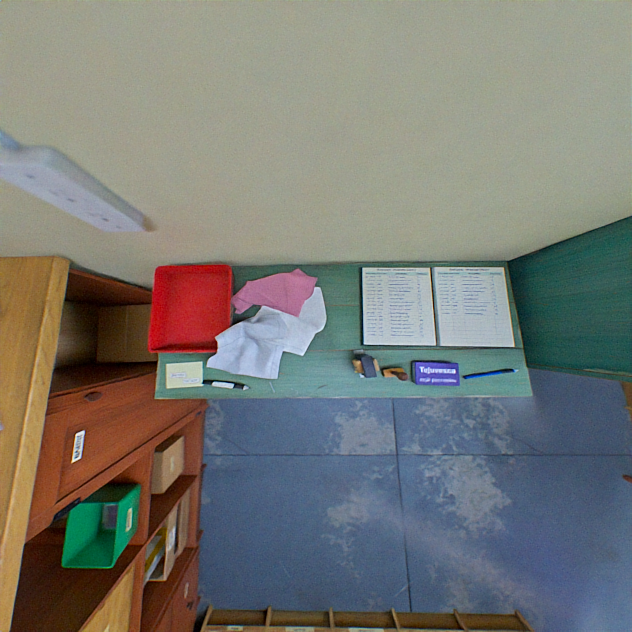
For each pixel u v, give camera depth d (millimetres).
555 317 416
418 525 1040
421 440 1102
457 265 487
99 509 690
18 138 183
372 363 401
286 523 1056
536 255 447
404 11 114
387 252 450
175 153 201
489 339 445
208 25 118
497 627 932
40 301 414
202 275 497
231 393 454
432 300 472
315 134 183
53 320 424
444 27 120
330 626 942
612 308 338
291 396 450
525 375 445
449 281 467
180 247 412
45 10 112
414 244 412
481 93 154
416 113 167
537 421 1103
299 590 1009
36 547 678
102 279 561
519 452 1081
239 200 271
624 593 976
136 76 141
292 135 184
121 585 624
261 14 114
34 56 130
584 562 999
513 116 170
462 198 273
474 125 177
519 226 347
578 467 1064
